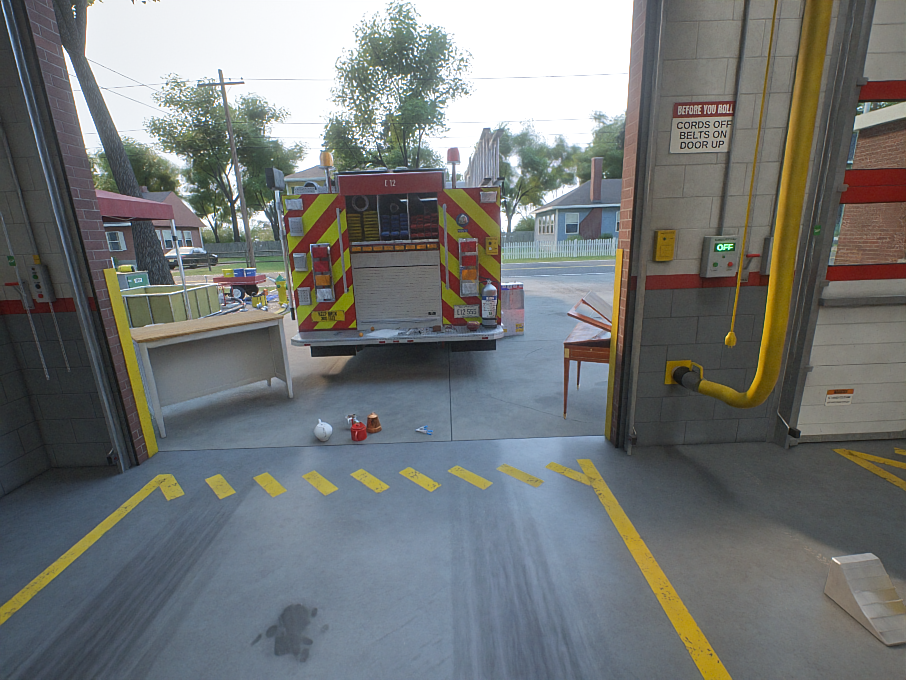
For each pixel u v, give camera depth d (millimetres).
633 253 2788
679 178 2669
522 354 5639
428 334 4609
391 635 1730
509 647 1661
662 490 2618
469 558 2129
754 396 2262
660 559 2073
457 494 2659
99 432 3086
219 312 10004
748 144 2621
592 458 3017
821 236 2678
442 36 24136
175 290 9907
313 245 4694
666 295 2862
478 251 4738
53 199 2599
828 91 2543
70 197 2655
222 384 4145
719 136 2604
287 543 2281
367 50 23362
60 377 2973
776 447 3064
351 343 4581
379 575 2042
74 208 2673
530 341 6292
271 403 4261
